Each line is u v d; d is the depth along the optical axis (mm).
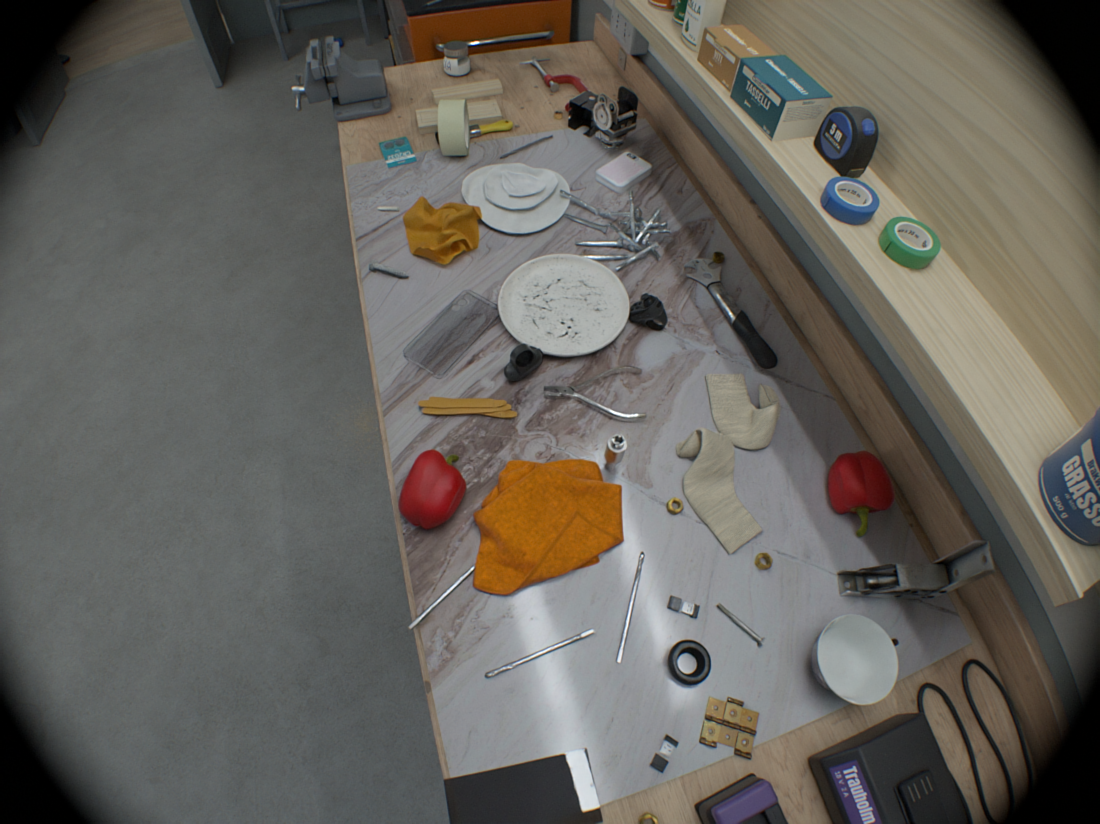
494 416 753
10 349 1907
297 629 1441
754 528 675
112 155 2561
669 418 764
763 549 670
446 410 752
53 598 1438
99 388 1820
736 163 935
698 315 862
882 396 713
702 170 1017
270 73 2945
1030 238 446
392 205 982
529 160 1058
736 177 943
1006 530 576
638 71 1154
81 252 2183
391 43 2707
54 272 2122
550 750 554
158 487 1637
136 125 2703
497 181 1009
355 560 1544
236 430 1749
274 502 1626
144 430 1739
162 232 2239
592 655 604
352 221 962
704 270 906
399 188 1007
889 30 525
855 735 551
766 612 631
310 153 2521
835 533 682
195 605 1459
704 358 819
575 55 1295
